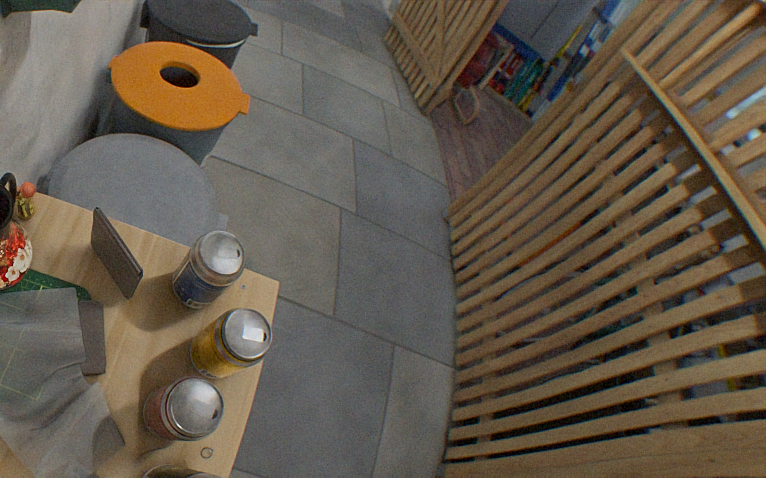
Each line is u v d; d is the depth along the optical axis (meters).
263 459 1.099
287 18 2.285
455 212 1.374
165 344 0.480
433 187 1.556
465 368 1.097
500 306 0.910
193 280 0.436
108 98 1.496
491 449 0.694
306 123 1.787
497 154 1.652
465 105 1.883
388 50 2.150
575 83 0.529
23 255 0.479
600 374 0.339
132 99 1.047
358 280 1.366
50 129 0.972
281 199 1.576
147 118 1.027
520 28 1.001
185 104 1.017
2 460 0.425
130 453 0.420
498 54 1.822
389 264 1.383
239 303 0.497
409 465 0.973
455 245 1.317
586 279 0.479
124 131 1.182
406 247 1.411
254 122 1.797
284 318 1.329
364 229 1.475
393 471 0.979
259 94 1.895
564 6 0.674
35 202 0.592
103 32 1.099
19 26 0.601
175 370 0.463
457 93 1.805
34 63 0.734
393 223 1.476
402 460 0.990
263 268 1.432
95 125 1.444
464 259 1.224
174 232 0.837
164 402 0.353
